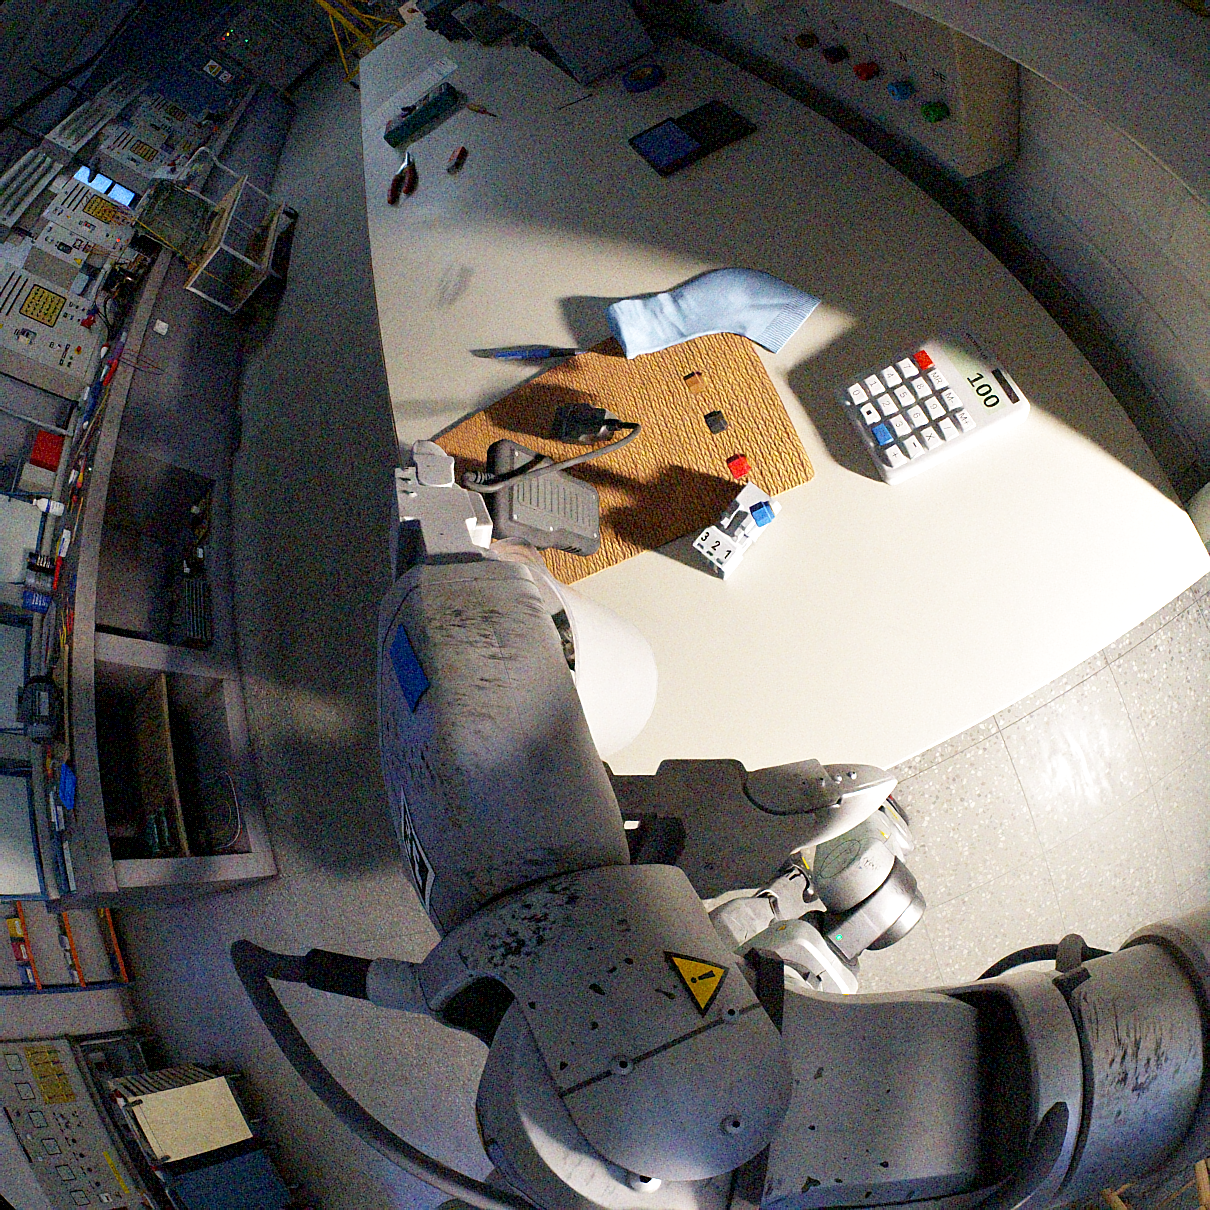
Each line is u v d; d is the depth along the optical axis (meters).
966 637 0.384
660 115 0.632
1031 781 0.972
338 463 2.154
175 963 2.371
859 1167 0.052
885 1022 0.075
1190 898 0.700
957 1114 0.056
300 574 2.134
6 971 1.898
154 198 2.097
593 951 0.077
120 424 2.025
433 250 0.774
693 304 0.537
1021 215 0.391
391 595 0.131
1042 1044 0.057
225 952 2.087
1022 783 0.981
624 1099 0.059
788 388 0.483
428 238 0.792
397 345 0.751
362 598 1.922
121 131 2.863
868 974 1.032
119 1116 1.749
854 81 0.382
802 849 1.168
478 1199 0.067
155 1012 2.550
